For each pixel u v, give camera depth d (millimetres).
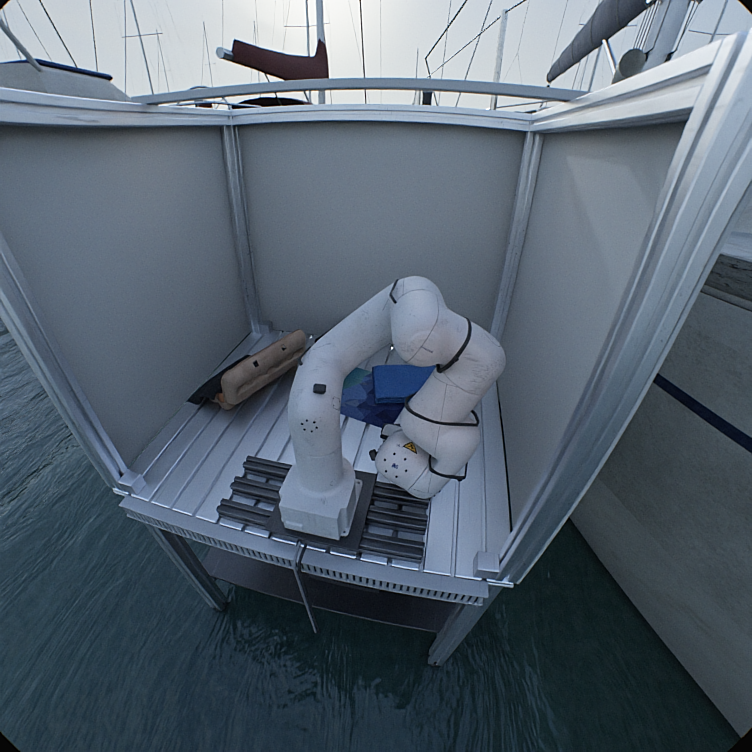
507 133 799
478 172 870
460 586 578
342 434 878
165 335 840
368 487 708
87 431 596
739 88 179
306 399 496
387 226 1004
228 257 1063
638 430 842
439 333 419
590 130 484
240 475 762
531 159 797
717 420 608
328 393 515
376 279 1107
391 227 1004
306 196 996
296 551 578
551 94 480
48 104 434
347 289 1147
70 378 549
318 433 513
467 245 989
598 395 334
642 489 889
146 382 794
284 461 801
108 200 601
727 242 813
